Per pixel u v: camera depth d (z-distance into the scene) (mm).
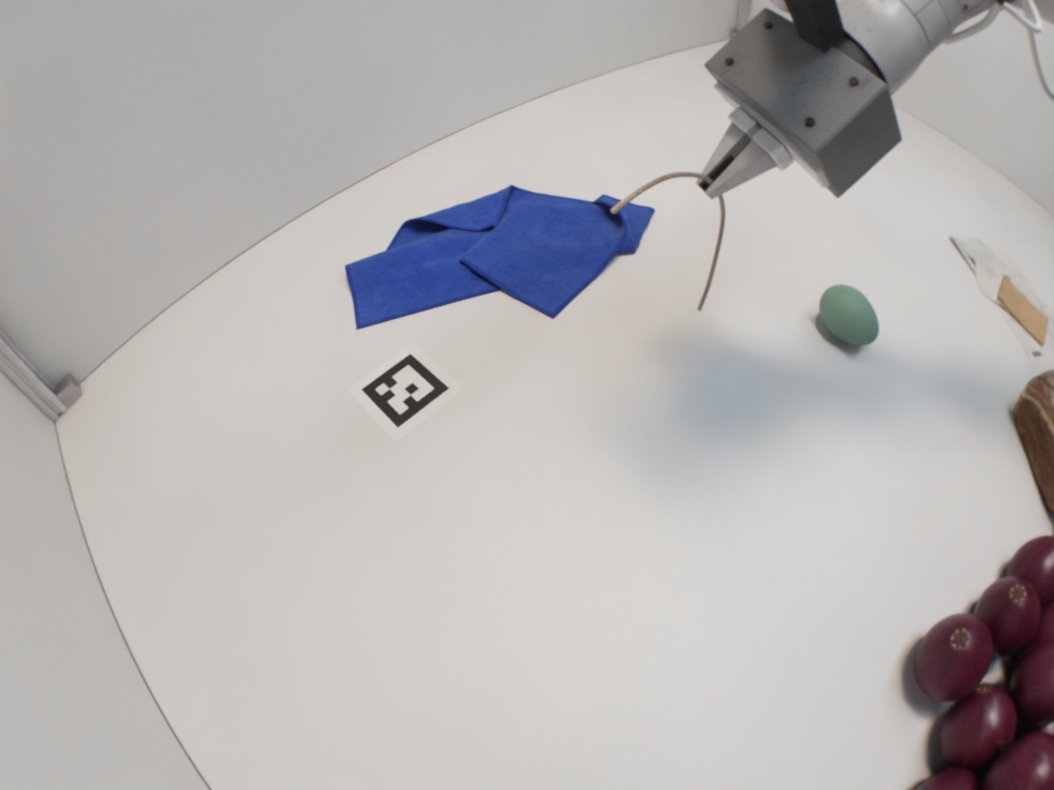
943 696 234
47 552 313
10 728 141
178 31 366
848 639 314
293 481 431
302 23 467
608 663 332
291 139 574
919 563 337
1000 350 459
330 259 597
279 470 438
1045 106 537
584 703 317
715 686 313
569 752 298
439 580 377
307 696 326
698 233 584
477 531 397
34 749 147
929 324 488
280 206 629
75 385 501
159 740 274
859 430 418
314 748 303
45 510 352
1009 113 648
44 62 269
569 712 315
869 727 269
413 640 351
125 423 481
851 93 194
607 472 418
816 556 358
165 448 459
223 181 540
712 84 890
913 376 447
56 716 188
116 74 346
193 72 415
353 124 626
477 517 404
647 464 419
